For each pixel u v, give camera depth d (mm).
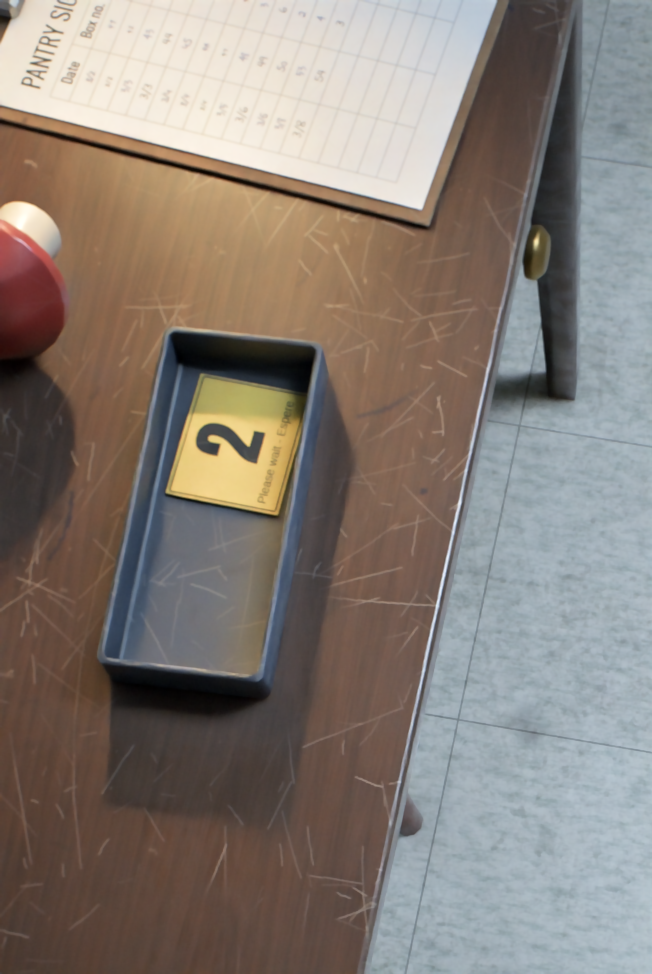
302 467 1080
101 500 1106
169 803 1058
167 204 1156
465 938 1804
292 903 1043
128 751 1067
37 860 1051
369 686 1075
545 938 1803
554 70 1178
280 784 1061
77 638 1084
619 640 1879
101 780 1062
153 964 1035
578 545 1905
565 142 1530
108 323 1136
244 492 1100
